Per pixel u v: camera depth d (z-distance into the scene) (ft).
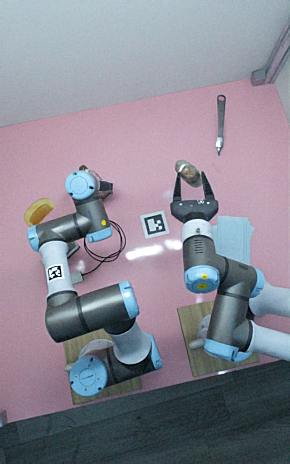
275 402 5.765
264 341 1.925
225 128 3.640
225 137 3.617
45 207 3.445
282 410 5.737
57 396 3.081
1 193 3.505
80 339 3.139
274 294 2.362
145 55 3.074
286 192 3.479
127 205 3.464
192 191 3.490
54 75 3.072
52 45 2.733
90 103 3.602
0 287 3.298
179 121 3.663
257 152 3.577
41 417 5.749
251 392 5.803
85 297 2.004
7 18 2.410
